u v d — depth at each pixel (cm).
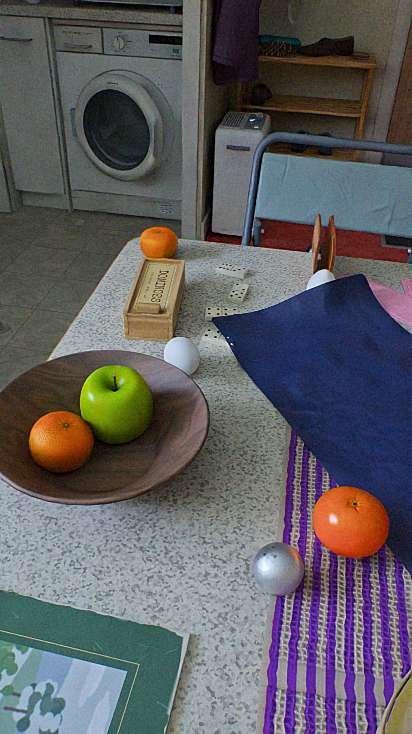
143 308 76.4
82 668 44.1
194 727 41.5
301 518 56.0
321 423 66.6
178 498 57.9
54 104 262.8
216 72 241.5
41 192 295.2
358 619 48.1
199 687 43.7
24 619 47.0
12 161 282.0
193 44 222.6
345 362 76.1
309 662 45.1
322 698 43.1
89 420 58.6
